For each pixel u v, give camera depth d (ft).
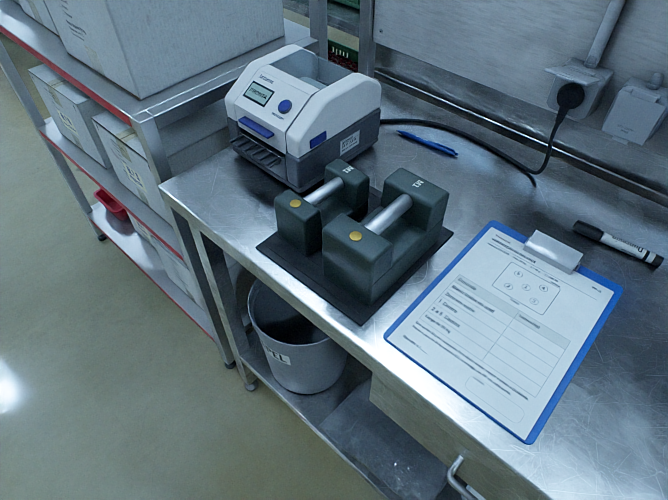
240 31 3.220
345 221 2.132
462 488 2.004
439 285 2.327
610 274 2.396
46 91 4.365
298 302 2.313
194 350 5.251
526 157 3.060
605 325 2.189
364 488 4.290
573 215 2.691
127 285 5.870
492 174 2.941
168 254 4.644
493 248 2.496
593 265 2.437
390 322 2.198
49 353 5.223
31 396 4.883
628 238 2.568
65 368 5.099
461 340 2.116
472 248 2.496
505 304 2.250
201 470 4.393
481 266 2.411
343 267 2.165
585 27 2.450
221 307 3.763
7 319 5.526
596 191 2.833
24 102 4.798
